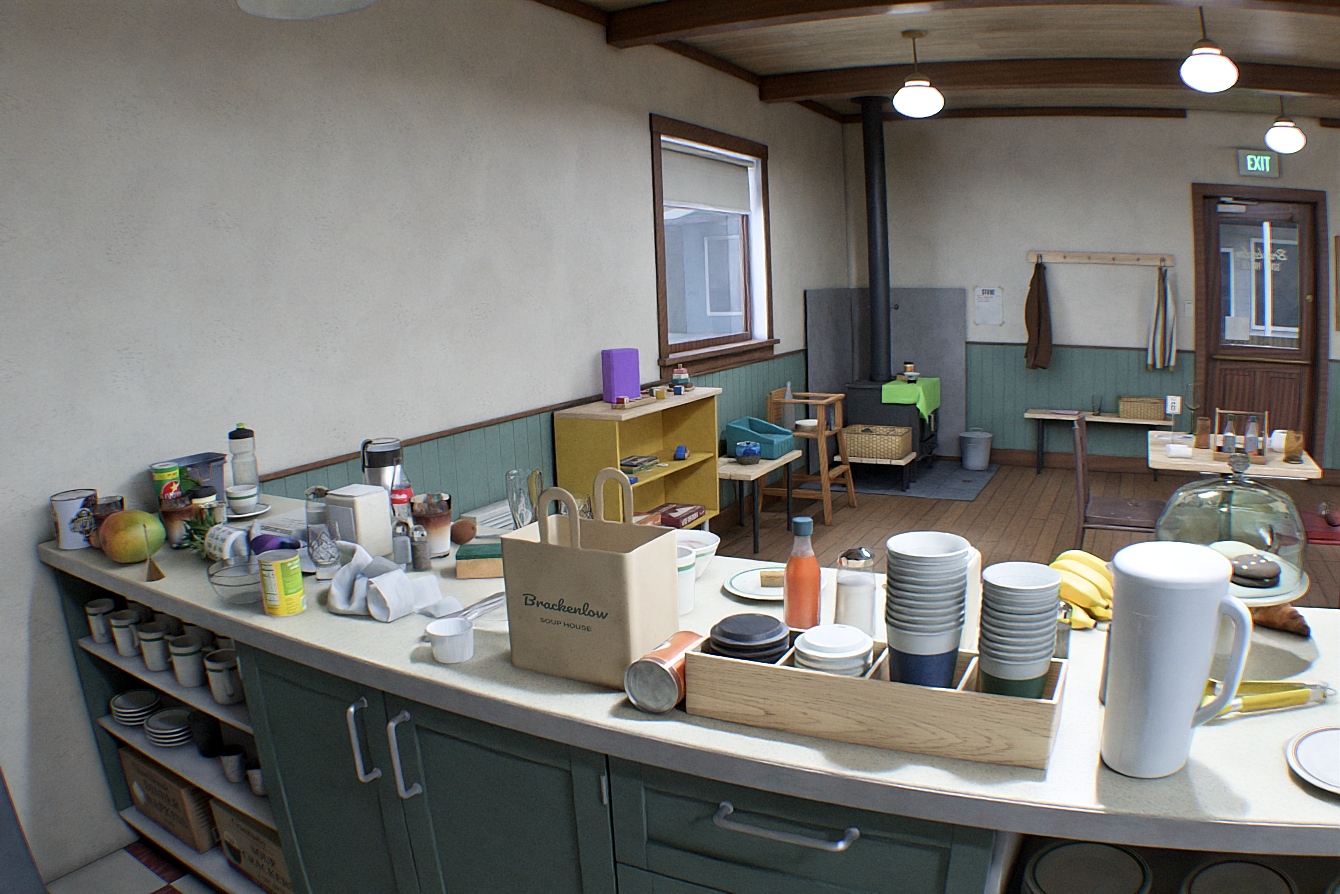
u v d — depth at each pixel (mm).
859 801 961
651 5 3940
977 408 6933
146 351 2240
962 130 6583
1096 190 6167
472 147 3362
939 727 975
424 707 1304
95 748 2090
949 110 6581
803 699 1053
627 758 1106
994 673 959
